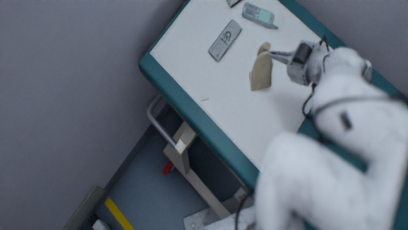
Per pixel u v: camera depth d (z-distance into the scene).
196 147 1.750
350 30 1.200
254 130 0.984
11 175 0.877
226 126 0.988
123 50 1.035
